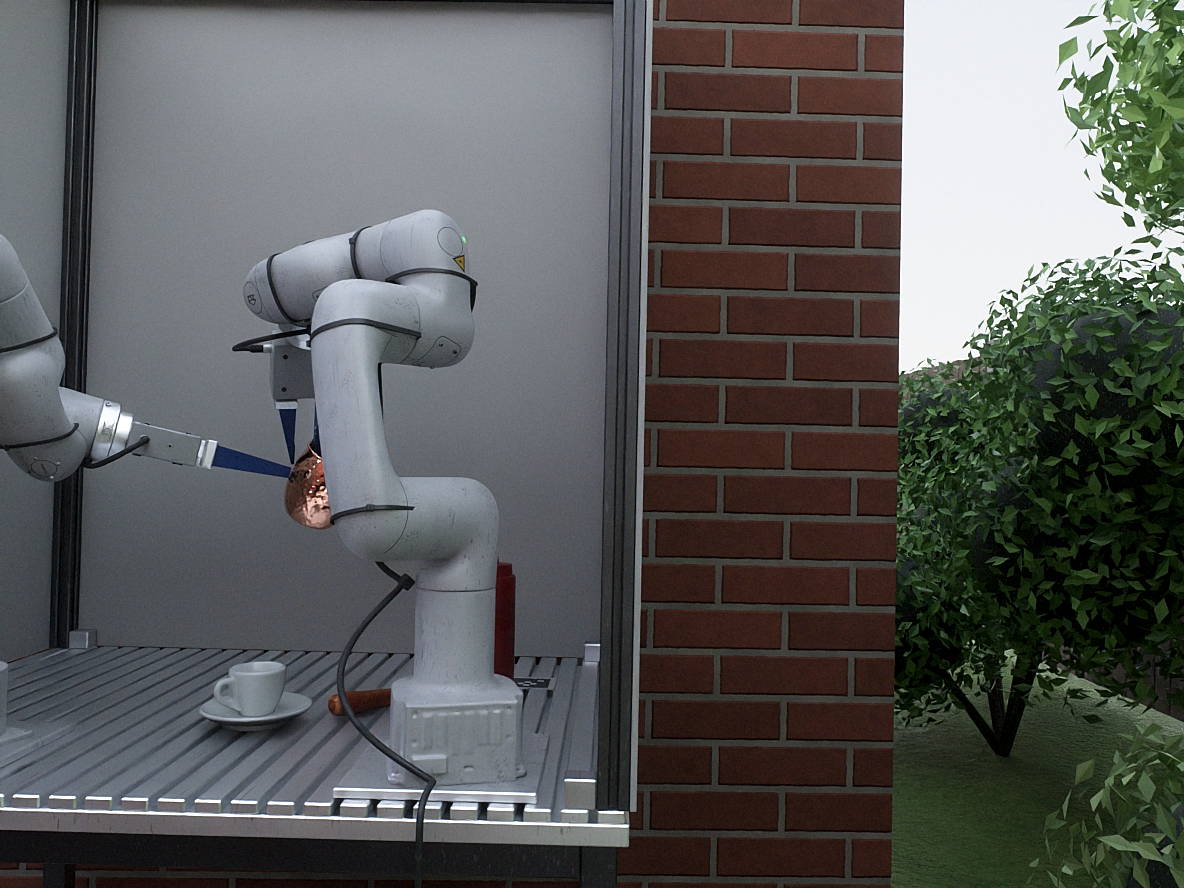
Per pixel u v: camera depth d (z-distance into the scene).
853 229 1.607
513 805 0.863
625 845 0.853
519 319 1.514
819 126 1.609
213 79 1.529
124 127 1.530
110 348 1.523
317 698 1.247
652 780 1.579
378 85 1.525
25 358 1.046
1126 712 4.180
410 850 0.866
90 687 1.252
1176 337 2.339
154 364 1.521
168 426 1.519
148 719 1.111
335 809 0.877
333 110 1.525
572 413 1.509
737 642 1.588
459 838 0.855
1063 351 2.479
